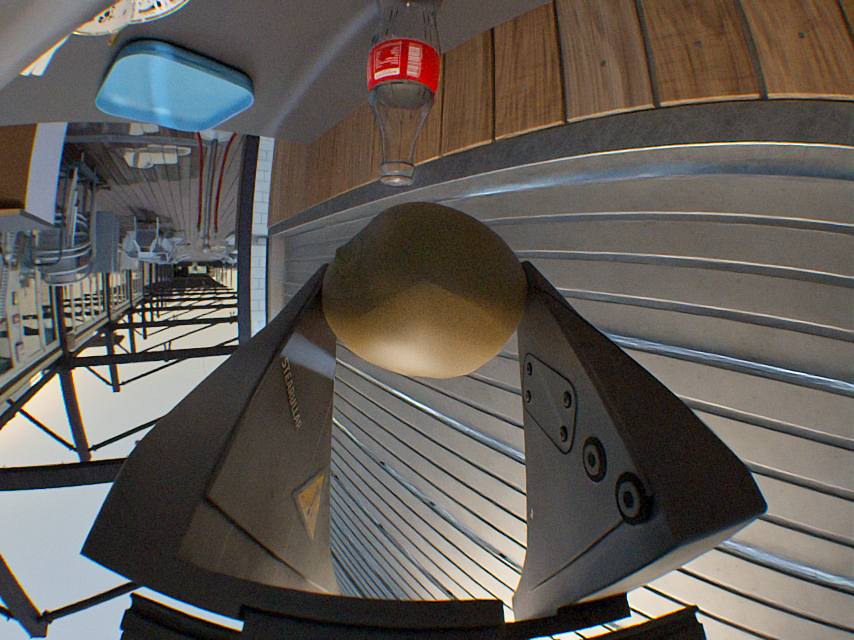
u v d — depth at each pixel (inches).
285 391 2.48
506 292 2.75
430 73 7.13
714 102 6.97
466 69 15.24
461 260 2.47
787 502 6.55
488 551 18.19
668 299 11.14
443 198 21.62
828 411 5.75
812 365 6.54
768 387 7.74
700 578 8.63
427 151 18.36
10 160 23.63
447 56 16.23
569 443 2.39
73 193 71.31
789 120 5.03
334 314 2.87
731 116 6.58
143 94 10.91
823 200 5.66
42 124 27.10
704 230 9.66
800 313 6.91
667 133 8.52
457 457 20.58
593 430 2.03
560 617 2.24
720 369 9.27
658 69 7.97
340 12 8.22
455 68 15.86
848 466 4.77
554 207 15.01
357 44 10.21
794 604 4.84
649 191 11.24
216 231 87.63
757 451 7.88
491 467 18.29
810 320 6.60
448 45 10.19
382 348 2.85
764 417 7.79
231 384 2.12
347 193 27.19
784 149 5.65
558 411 2.62
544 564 2.69
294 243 46.63
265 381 2.17
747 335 8.63
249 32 8.63
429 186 18.78
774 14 3.87
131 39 6.94
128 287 434.62
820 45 3.08
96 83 8.67
